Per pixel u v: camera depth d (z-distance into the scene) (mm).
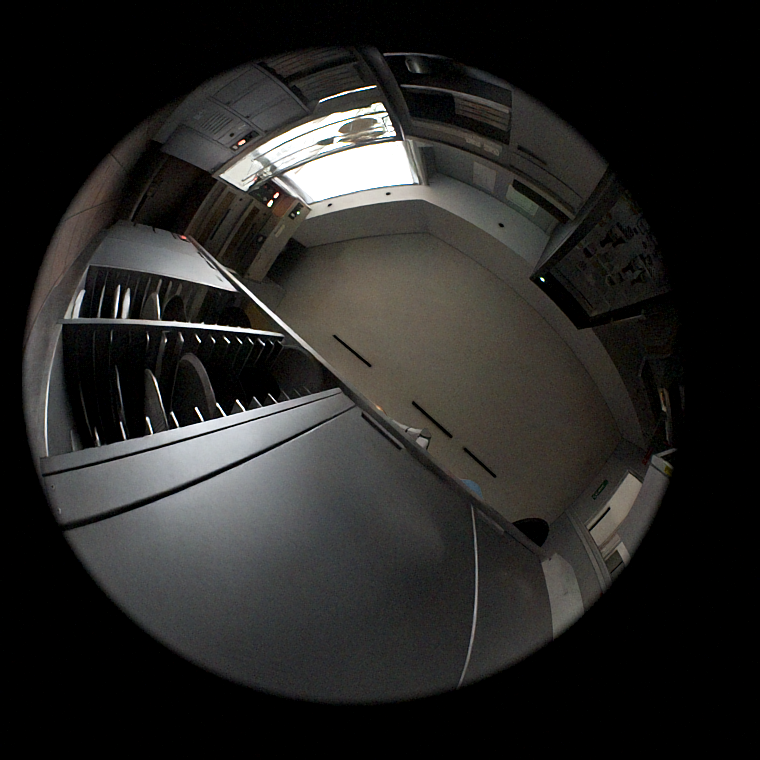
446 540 325
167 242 740
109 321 196
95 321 162
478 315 1911
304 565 170
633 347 655
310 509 251
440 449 2148
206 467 201
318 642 79
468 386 2006
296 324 2733
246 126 433
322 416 473
